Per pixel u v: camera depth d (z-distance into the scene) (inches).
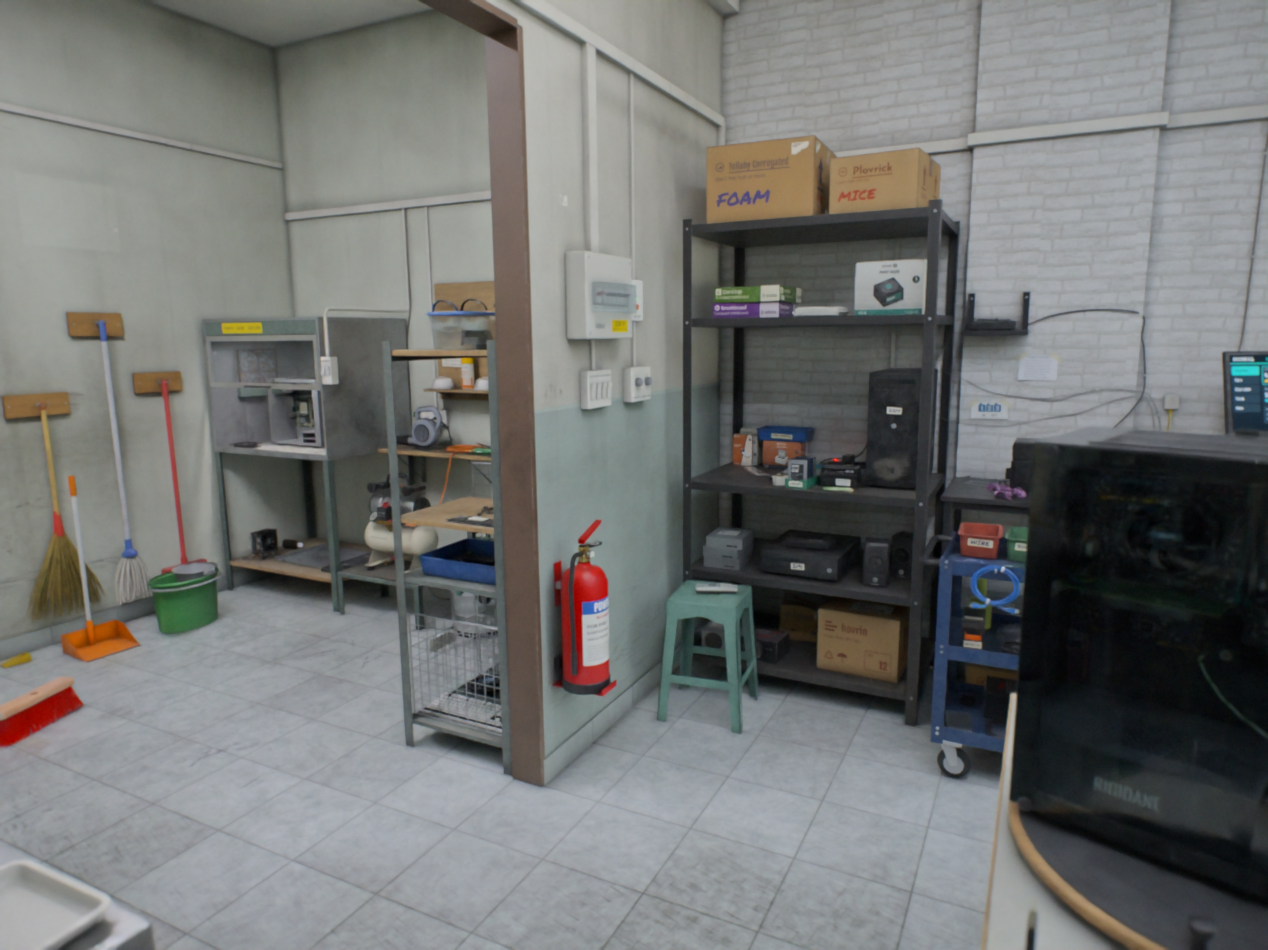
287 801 95.88
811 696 122.26
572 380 98.85
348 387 160.36
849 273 130.34
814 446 137.17
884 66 123.44
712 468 142.64
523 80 85.69
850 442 134.30
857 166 108.19
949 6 118.28
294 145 180.91
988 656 94.16
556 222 93.47
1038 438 114.64
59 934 29.24
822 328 133.61
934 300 103.21
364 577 156.16
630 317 105.02
